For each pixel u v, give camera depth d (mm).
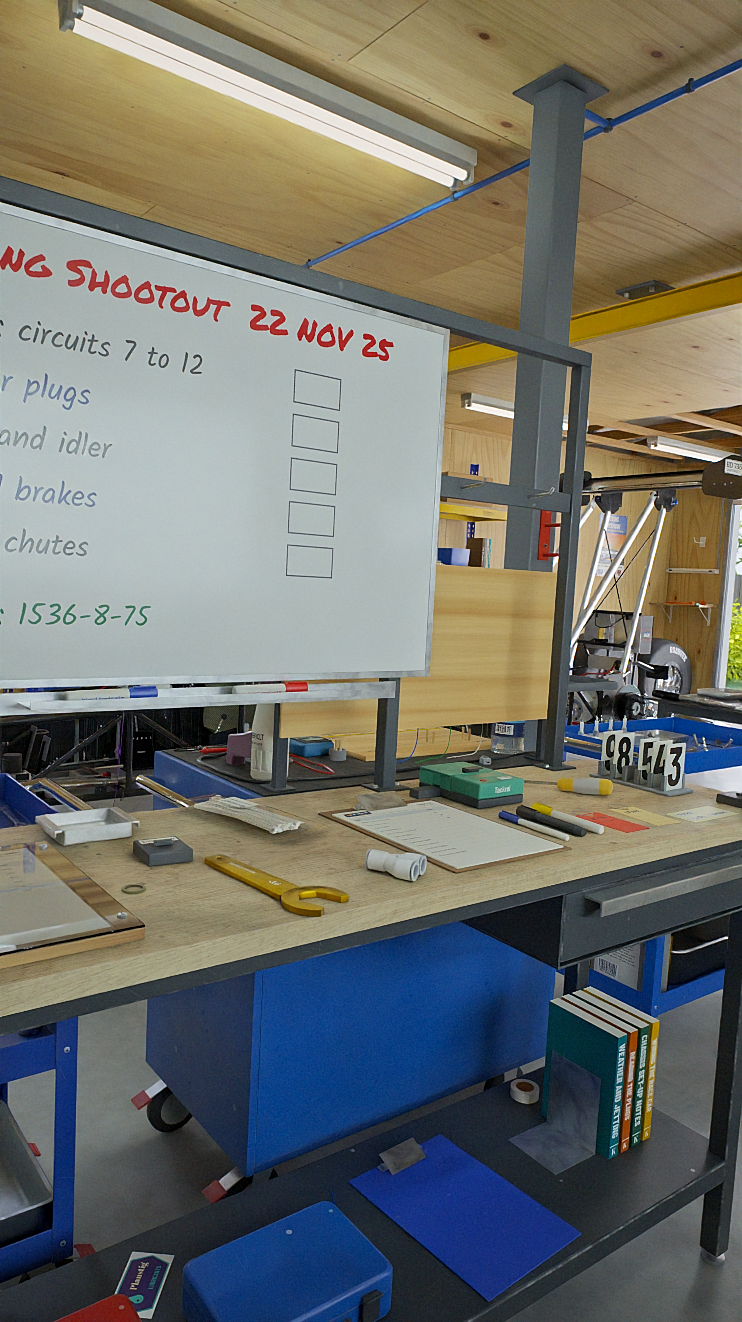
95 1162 1924
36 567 1209
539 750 2097
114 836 1245
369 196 3078
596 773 1849
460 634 1891
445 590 1853
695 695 3502
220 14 2120
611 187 2914
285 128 2642
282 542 1434
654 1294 1641
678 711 3274
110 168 2966
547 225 2345
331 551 1493
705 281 3677
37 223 1164
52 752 4095
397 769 1881
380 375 1514
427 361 1571
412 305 1552
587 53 2198
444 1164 1632
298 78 2329
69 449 1218
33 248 1164
